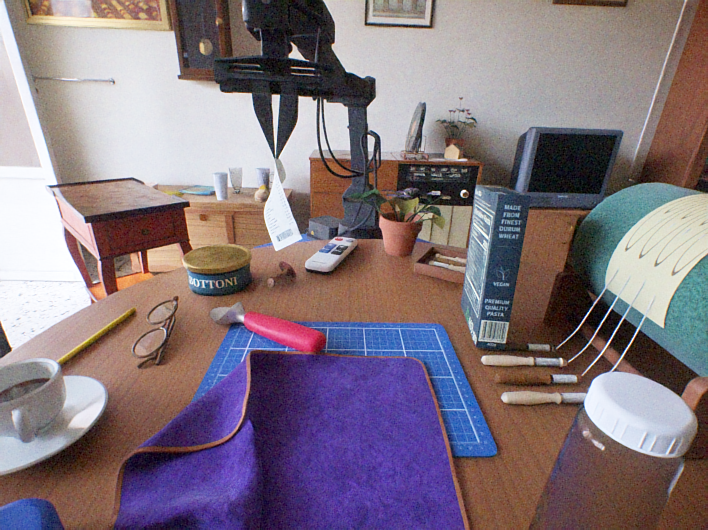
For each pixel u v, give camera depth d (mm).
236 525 256
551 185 2146
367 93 742
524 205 406
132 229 1389
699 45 2169
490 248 424
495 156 2515
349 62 2265
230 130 2404
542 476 319
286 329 464
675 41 2266
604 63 2304
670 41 2265
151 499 284
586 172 2121
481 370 445
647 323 394
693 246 349
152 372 422
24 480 300
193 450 323
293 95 464
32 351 450
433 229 2284
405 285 650
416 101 2363
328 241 844
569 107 2402
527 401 390
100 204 1426
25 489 293
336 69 653
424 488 302
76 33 2168
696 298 331
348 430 351
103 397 360
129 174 2499
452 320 548
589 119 2435
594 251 464
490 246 424
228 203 2120
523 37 2236
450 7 2165
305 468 314
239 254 628
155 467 311
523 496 302
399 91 2337
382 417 367
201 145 2437
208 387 400
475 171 2149
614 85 2356
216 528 258
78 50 2203
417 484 305
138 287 610
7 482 298
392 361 448
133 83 2281
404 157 2208
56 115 2342
